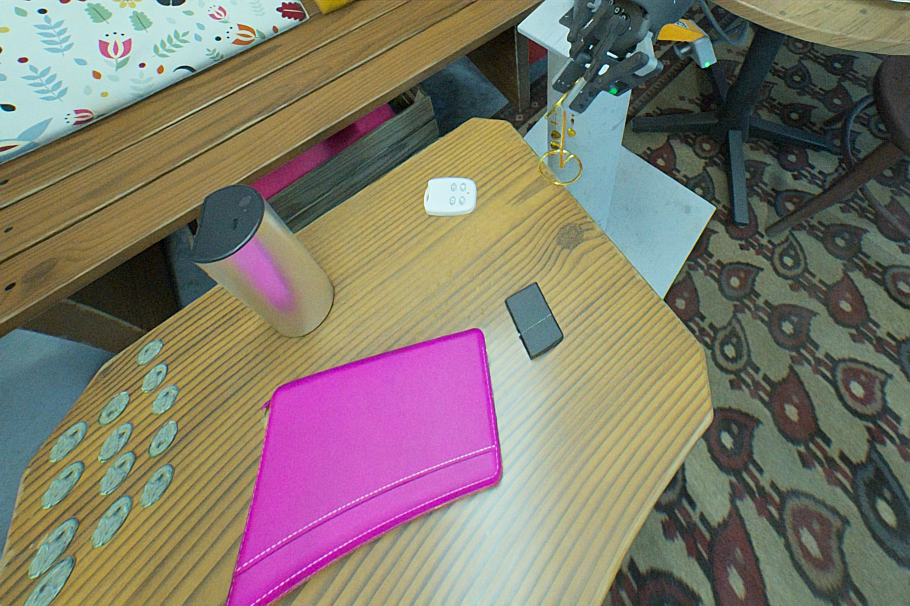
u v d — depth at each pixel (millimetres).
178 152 1014
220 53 1117
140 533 507
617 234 1280
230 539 495
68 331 966
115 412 551
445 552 475
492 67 1535
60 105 1010
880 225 1292
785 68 1597
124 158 1013
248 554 469
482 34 1175
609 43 495
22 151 1020
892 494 1033
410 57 1139
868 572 989
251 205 445
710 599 960
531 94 1571
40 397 1189
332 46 1171
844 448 1055
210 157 1003
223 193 454
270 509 479
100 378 571
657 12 471
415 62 1129
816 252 1254
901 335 1159
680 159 1415
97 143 1039
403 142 1298
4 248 928
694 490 1015
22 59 980
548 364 543
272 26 1160
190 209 941
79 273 888
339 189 1235
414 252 620
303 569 463
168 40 1063
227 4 1101
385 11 1238
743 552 983
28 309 874
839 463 1044
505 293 586
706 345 1140
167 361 570
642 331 558
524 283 592
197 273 1292
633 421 514
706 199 1341
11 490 1122
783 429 1063
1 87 977
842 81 1559
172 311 1216
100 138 1046
